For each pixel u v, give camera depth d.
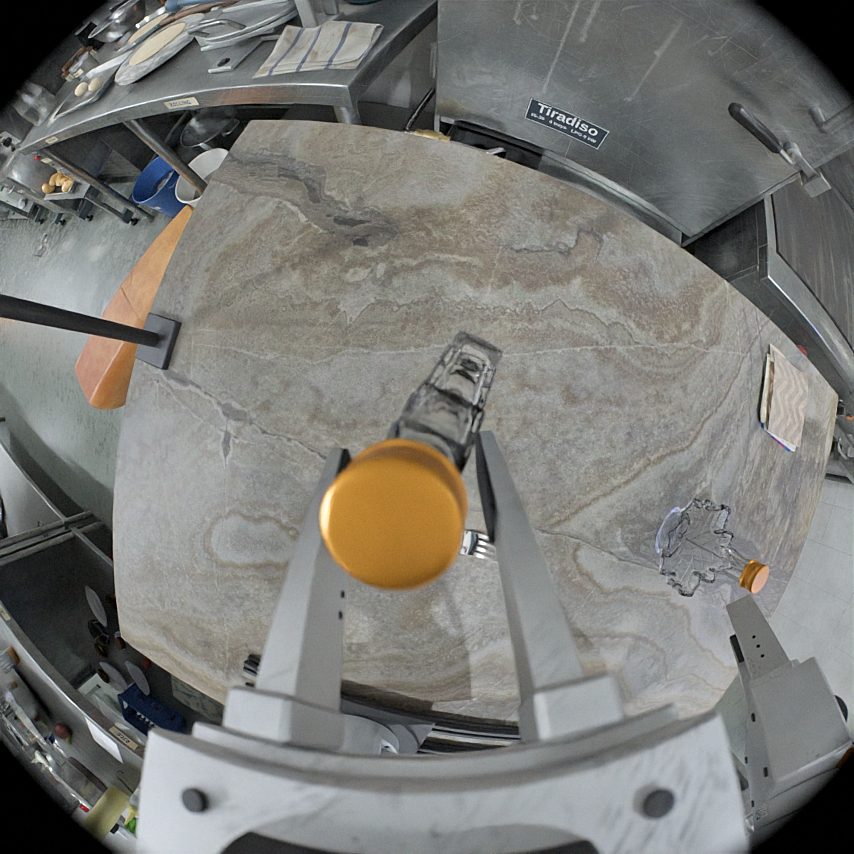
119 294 0.773
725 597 0.352
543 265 0.326
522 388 0.332
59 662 0.745
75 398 1.149
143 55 0.228
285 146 0.313
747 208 0.354
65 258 1.099
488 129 0.468
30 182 0.558
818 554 0.822
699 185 0.336
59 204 0.809
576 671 0.052
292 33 0.262
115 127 0.639
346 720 0.313
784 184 0.232
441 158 0.318
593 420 0.335
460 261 0.325
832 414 0.342
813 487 0.348
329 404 0.331
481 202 0.322
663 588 0.348
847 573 0.611
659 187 0.394
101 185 0.709
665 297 0.329
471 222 0.323
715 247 0.455
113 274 1.121
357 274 0.325
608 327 0.330
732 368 0.334
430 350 0.330
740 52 0.096
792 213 0.305
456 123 0.476
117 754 0.357
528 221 0.323
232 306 0.324
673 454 0.338
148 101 0.282
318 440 0.333
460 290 0.327
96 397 0.802
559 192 0.321
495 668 0.349
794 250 0.309
